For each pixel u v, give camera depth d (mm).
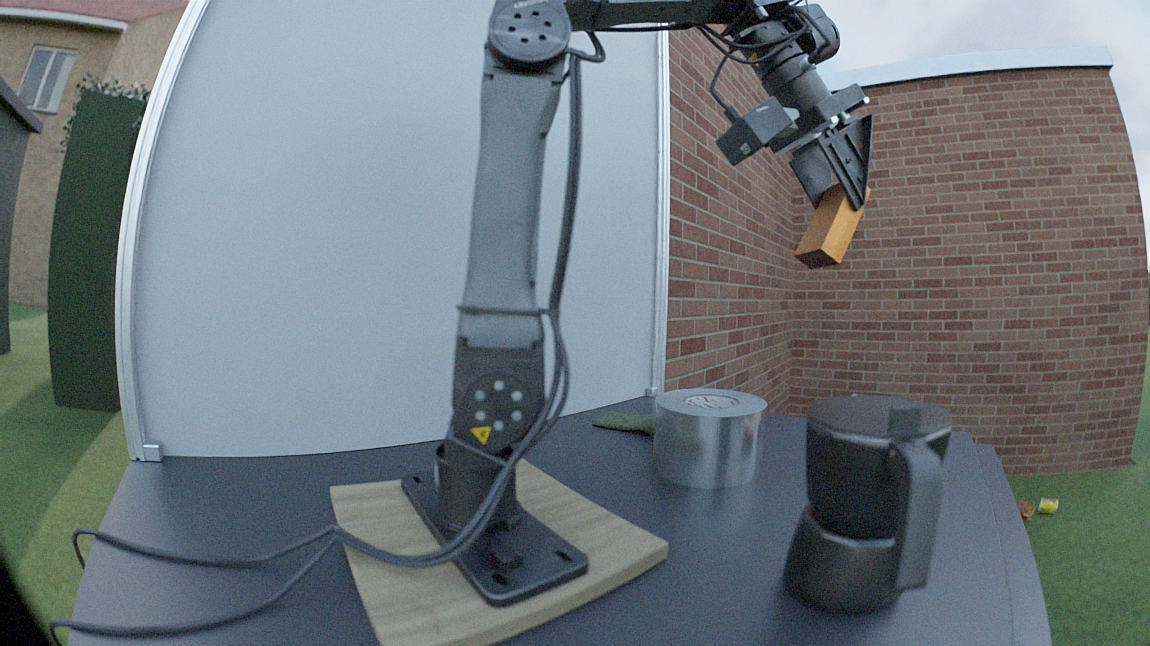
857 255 2253
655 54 873
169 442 217
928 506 118
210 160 278
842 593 155
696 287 1364
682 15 353
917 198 2018
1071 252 1302
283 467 291
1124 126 967
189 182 261
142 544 94
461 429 228
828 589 163
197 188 268
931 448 155
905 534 117
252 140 313
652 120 844
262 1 298
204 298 273
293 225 351
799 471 389
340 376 379
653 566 237
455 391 238
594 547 240
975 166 1766
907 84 2063
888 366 2037
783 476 381
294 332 345
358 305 404
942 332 1842
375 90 420
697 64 1489
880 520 160
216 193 285
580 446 489
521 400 240
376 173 425
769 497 336
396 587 165
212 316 278
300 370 346
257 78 310
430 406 459
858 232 2260
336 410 370
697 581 216
